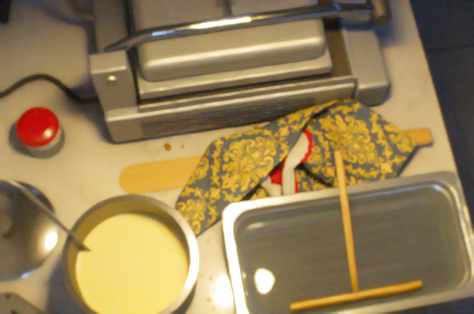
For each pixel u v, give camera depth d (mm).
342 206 1021
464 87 2157
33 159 1109
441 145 1122
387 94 1148
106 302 948
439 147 1121
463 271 1020
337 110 1088
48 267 1057
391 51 1172
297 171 1058
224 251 1067
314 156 1039
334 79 1024
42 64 1160
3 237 1055
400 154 1072
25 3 1196
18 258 1049
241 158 1050
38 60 1162
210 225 1079
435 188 1051
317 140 1058
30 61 1162
